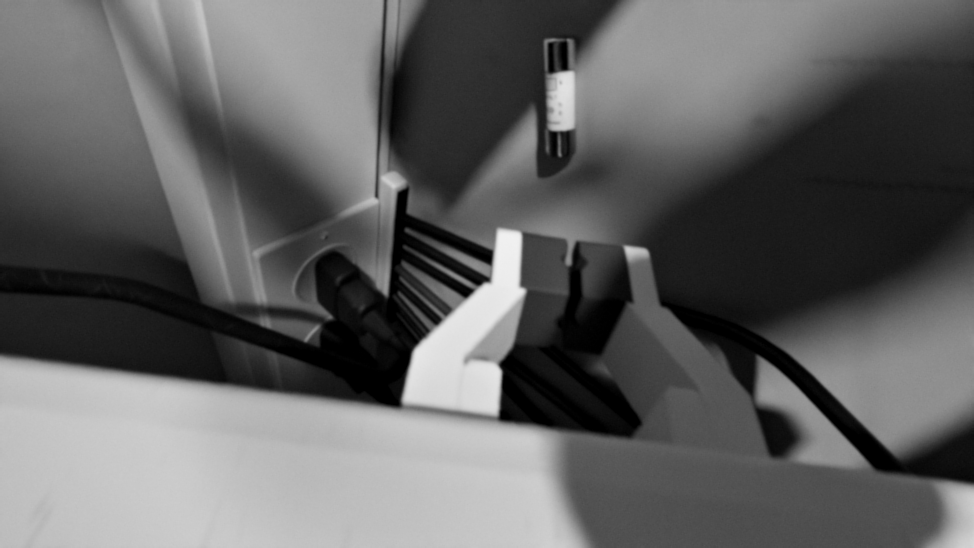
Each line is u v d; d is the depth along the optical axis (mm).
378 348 362
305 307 254
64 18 173
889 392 136
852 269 129
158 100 166
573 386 228
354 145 217
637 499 55
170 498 50
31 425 54
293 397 61
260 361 264
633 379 92
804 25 113
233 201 190
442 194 231
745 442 70
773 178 132
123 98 201
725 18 123
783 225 135
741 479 59
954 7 96
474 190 215
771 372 157
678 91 139
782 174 130
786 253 138
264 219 204
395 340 228
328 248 239
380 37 193
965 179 106
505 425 62
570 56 148
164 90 157
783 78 121
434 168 227
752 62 123
